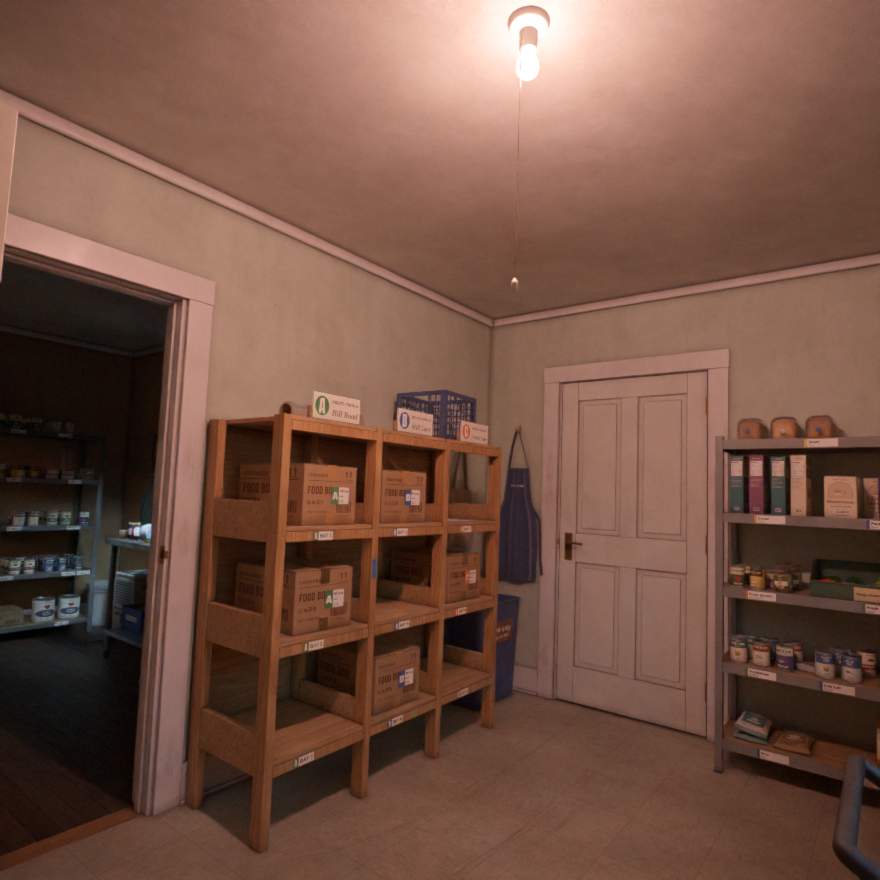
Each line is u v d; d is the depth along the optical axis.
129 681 3.797
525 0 1.504
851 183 2.296
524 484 4.016
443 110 1.955
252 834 2.097
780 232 2.737
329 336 3.059
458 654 3.422
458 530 3.047
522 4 1.517
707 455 3.341
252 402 2.683
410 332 3.577
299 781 2.590
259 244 2.728
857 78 1.730
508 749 2.999
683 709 3.297
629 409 3.632
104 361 5.574
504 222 2.746
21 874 1.903
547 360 4.005
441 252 3.118
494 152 2.185
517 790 2.583
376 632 2.553
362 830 2.234
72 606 4.931
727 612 3.187
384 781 2.620
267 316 2.756
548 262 3.198
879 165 2.167
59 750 2.790
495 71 1.764
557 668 3.771
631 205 2.541
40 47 1.726
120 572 4.946
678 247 2.944
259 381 2.715
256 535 2.235
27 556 5.045
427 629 3.567
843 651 2.708
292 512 2.322
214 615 2.356
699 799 2.558
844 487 2.669
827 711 2.896
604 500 3.685
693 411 3.403
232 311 2.610
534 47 1.552
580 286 3.543
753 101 1.850
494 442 4.206
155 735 2.302
